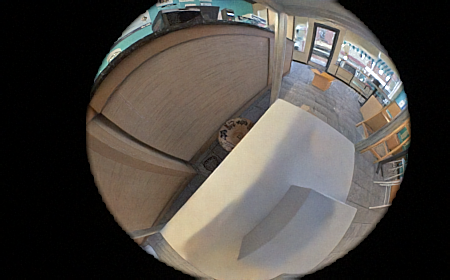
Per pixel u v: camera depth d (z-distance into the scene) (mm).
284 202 201
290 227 89
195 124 452
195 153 558
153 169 199
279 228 99
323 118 698
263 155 350
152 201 179
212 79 379
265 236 95
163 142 297
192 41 153
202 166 556
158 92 186
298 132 391
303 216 101
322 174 257
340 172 230
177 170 344
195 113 415
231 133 669
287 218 117
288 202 182
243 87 636
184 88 282
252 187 280
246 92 709
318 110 765
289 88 1023
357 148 242
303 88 1033
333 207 84
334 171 245
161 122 255
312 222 81
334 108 776
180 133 381
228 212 220
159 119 241
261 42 418
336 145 314
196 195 258
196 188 457
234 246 105
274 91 486
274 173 303
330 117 697
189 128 425
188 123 404
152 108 191
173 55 143
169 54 128
